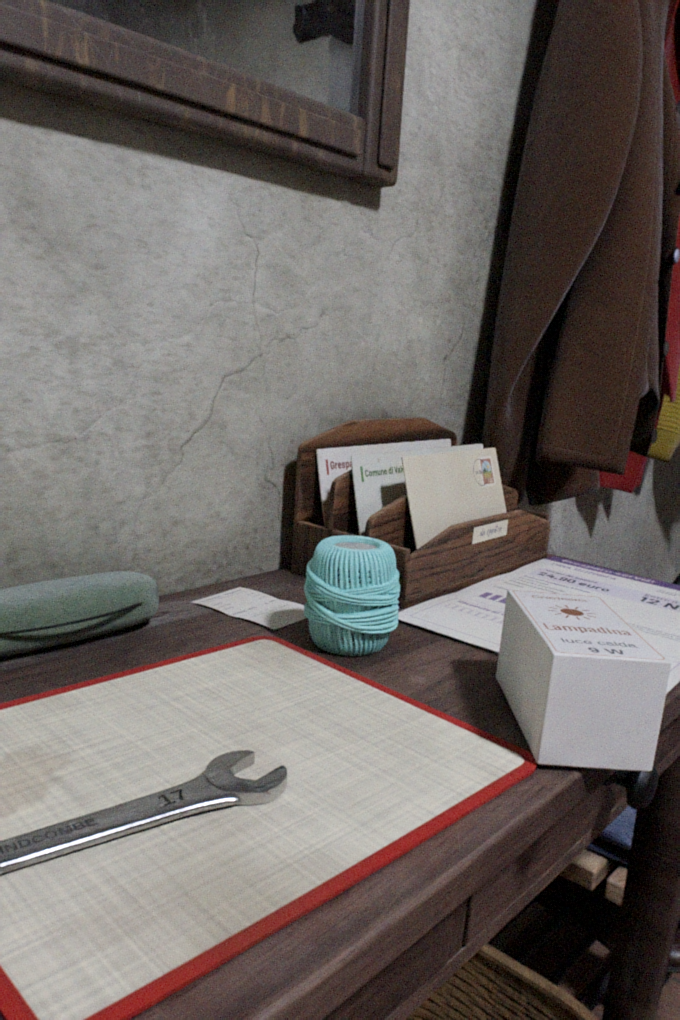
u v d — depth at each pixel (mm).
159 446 621
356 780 381
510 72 877
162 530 638
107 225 552
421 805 363
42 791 353
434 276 843
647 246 816
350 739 421
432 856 330
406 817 353
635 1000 776
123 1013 237
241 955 268
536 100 857
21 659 500
